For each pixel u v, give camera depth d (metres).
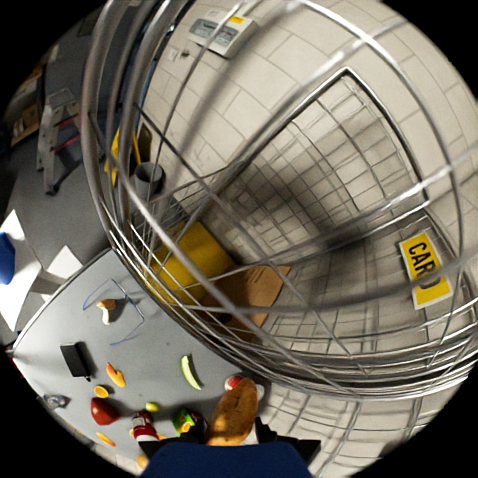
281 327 0.624
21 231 0.168
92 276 0.286
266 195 0.879
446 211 0.270
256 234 1.087
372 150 0.463
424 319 0.181
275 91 0.530
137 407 0.176
